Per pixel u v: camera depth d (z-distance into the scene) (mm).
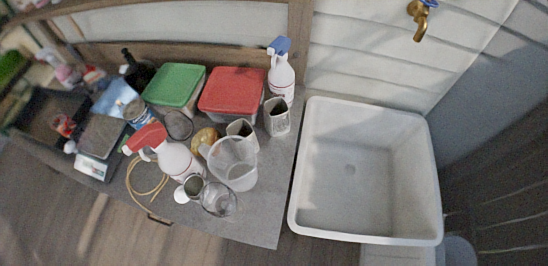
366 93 808
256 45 713
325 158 988
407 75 683
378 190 899
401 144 916
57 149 595
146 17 655
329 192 896
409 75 681
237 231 498
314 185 914
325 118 907
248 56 698
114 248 1129
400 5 484
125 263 1085
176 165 435
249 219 516
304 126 749
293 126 678
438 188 617
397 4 485
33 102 695
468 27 467
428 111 820
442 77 649
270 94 666
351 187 909
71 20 595
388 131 895
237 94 615
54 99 737
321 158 987
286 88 617
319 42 649
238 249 1211
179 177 467
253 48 684
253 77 656
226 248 1210
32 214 1140
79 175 548
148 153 604
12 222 1048
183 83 641
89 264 1032
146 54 762
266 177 582
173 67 686
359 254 1197
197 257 1165
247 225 507
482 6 400
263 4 566
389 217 829
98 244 1125
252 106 589
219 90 624
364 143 1010
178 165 438
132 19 667
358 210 850
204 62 758
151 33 727
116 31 721
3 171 1304
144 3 597
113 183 546
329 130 975
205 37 715
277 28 635
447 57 574
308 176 937
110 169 544
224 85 636
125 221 1247
